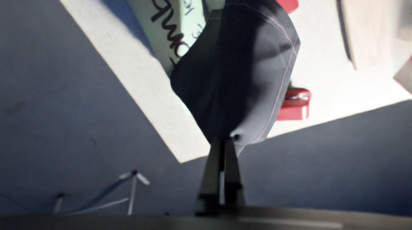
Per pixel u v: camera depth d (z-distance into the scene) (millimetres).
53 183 1874
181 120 515
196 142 547
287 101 434
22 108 1492
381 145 1461
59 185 1884
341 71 430
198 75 229
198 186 1794
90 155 1683
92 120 1509
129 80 469
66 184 1873
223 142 129
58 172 1801
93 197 1945
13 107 1492
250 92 139
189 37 342
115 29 416
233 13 148
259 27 142
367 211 1799
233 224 51
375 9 354
